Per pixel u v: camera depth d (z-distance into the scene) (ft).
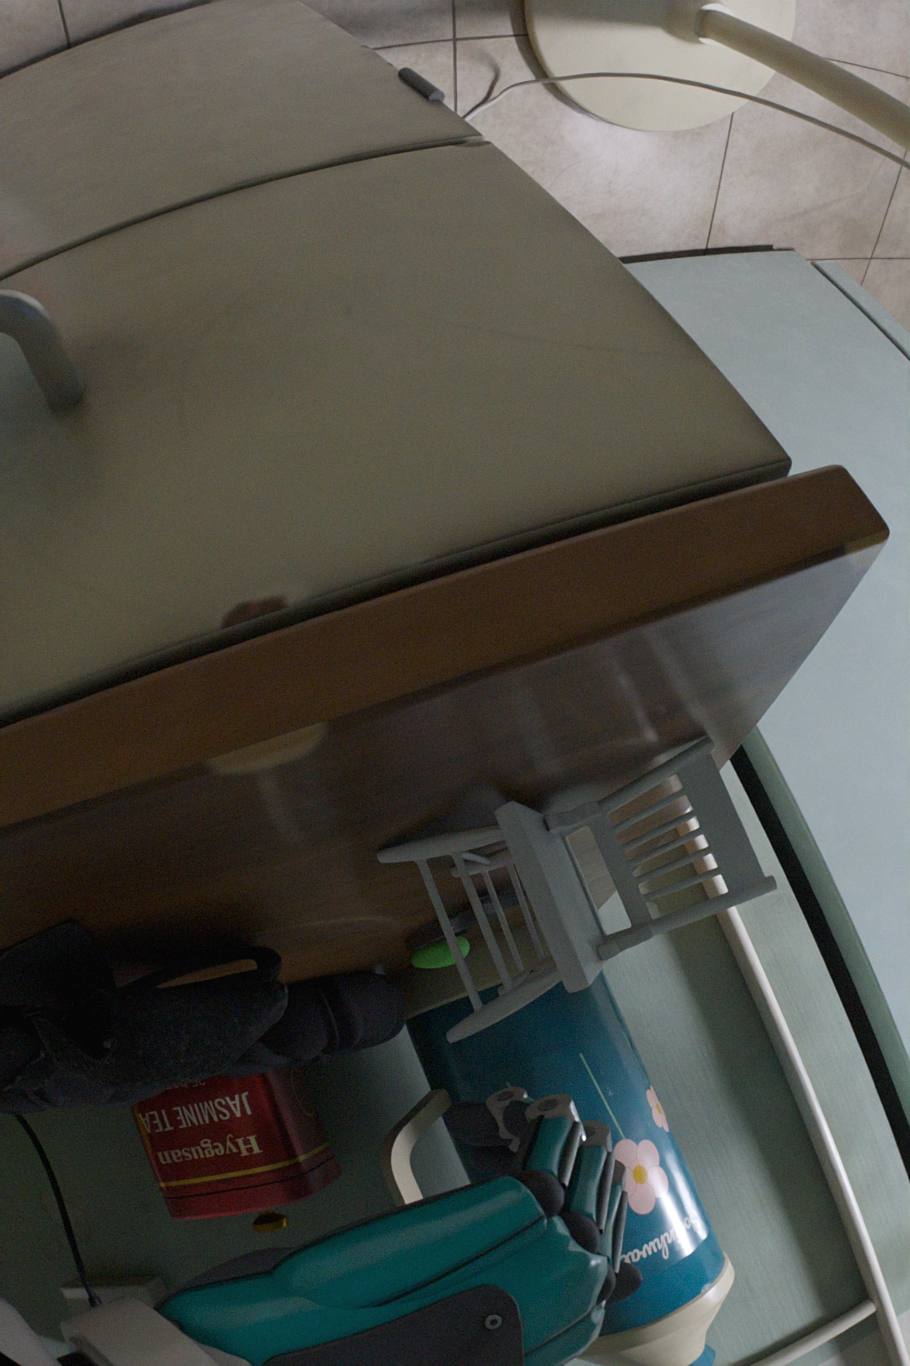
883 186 3.070
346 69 0.877
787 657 0.528
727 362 2.729
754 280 3.052
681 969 1.626
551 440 0.458
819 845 1.823
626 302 0.534
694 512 0.414
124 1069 0.451
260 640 0.377
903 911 1.718
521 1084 1.106
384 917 0.783
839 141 2.757
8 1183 1.281
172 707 0.358
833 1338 1.070
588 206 2.859
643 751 0.585
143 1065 0.458
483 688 0.378
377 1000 1.047
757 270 3.101
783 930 1.658
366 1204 1.355
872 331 2.913
